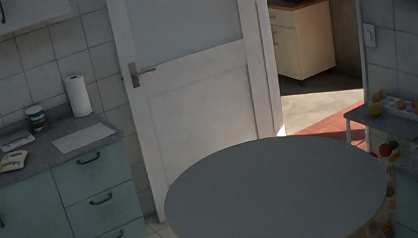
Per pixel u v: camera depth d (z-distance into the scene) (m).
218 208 2.054
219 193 2.155
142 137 3.145
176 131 3.250
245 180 2.212
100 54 3.035
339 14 4.939
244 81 3.362
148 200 3.464
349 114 2.330
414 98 2.199
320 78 5.220
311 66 5.067
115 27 2.879
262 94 3.434
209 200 2.120
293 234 1.810
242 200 2.076
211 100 3.296
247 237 1.847
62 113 2.976
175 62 3.100
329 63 5.190
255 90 3.401
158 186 3.288
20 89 2.828
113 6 2.839
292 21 4.811
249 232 1.872
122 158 2.685
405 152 2.527
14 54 2.760
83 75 3.012
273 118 3.576
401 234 1.985
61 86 2.956
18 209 2.443
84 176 2.595
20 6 2.423
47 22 2.816
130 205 2.780
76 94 2.882
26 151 2.551
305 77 5.059
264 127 3.516
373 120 2.231
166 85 3.117
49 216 2.542
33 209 2.487
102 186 2.663
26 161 2.513
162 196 3.322
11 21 2.419
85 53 2.984
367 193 1.944
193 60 3.148
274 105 3.552
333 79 5.135
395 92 2.454
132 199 2.777
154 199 3.303
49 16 2.516
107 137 2.607
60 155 2.508
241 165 2.336
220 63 3.233
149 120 3.133
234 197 2.107
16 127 2.846
